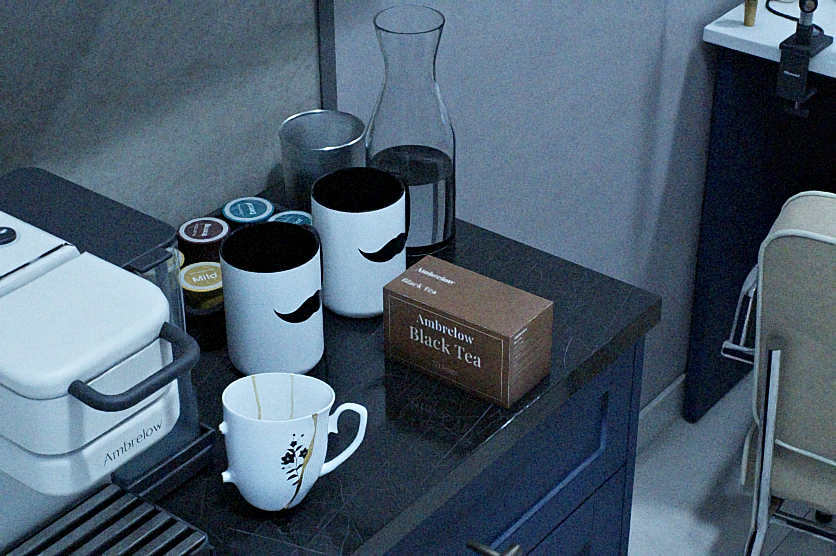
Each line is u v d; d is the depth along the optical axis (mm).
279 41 1692
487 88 2041
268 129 1725
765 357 1907
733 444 2805
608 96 2300
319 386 1282
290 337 1401
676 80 2454
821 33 2394
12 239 1145
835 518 2638
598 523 1631
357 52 1804
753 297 2007
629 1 2258
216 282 1509
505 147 2122
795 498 2093
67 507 1225
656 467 2753
